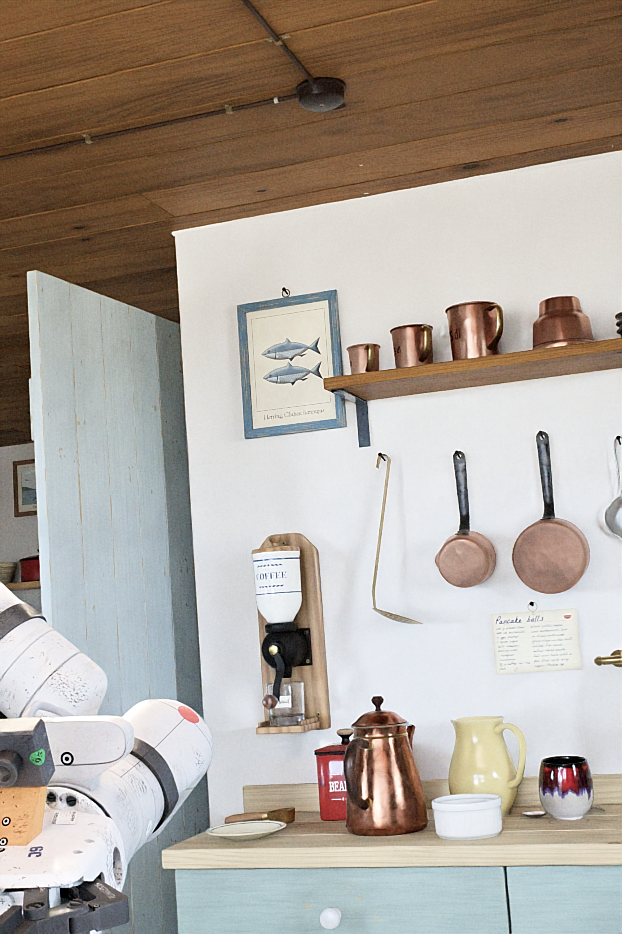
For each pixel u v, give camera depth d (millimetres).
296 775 2313
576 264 2234
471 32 1733
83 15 1610
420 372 2135
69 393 2237
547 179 2266
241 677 2364
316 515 2347
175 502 2538
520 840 1848
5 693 908
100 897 644
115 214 2372
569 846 1793
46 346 2189
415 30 1716
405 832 1970
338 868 1916
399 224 2348
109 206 2326
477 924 1841
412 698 2257
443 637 2249
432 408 2294
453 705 2232
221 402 2431
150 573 2419
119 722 752
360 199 2375
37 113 1895
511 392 2251
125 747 747
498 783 2057
